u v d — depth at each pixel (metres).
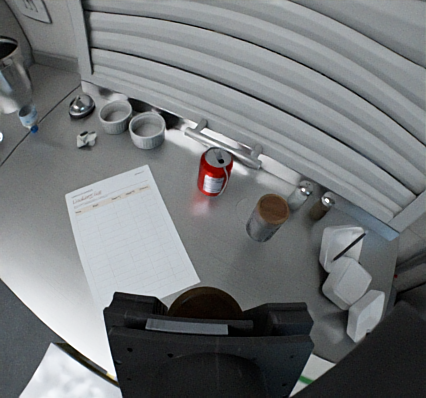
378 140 0.452
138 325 0.128
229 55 0.469
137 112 0.708
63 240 0.520
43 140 0.633
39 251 0.498
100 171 0.608
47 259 0.494
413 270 0.772
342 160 0.531
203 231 0.571
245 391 0.093
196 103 0.608
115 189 0.587
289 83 0.463
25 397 0.342
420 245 0.662
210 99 0.580
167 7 0.423
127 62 0.582
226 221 0.588
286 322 0.137
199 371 0.102
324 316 0.511
